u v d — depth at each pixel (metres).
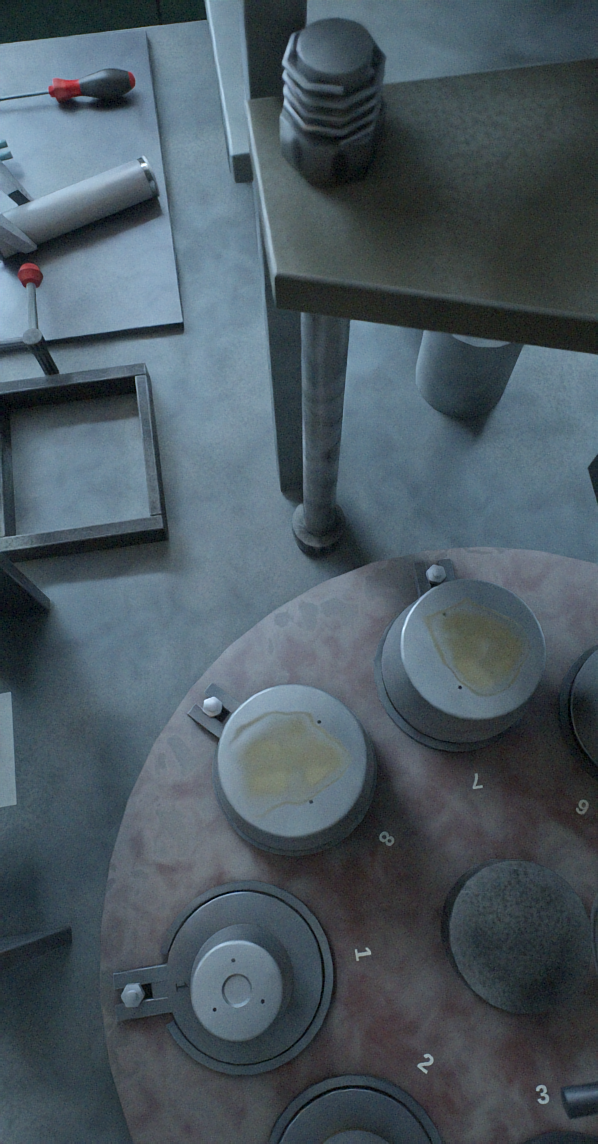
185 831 0.787
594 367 1.033
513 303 0.407
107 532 0.926
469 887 0.724
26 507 0.979
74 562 0.958
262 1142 0.710
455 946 0.710
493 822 0.788
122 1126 0.787
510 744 0.810
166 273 1.062
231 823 0.781
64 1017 0.816
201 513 0.976
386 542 0.964
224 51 0.506
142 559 0.959
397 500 0.980
